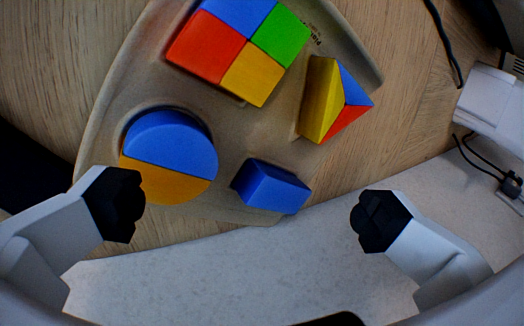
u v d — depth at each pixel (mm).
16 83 70
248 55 88
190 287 159
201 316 138
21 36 58
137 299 141
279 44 90
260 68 93
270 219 192
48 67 77
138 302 139
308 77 132
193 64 80
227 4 72
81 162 97
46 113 88
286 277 174
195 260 183
